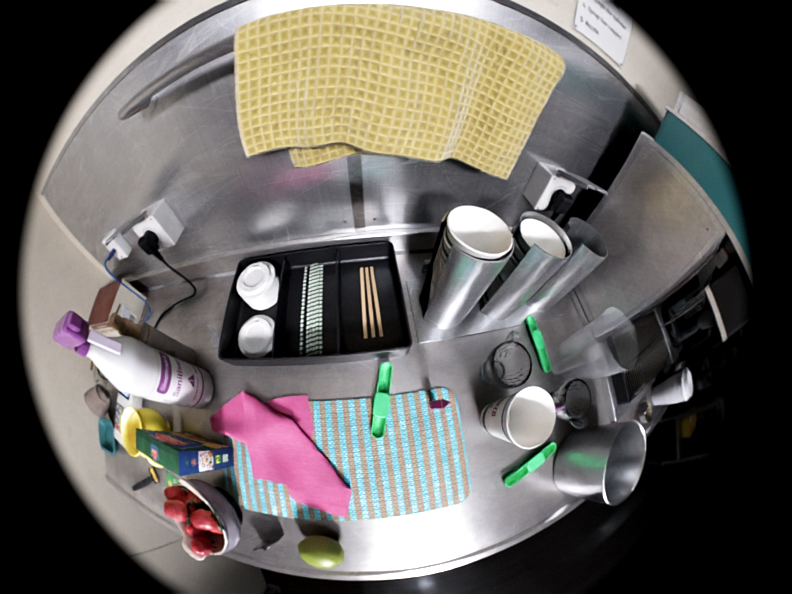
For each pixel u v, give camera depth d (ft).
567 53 0.349
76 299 0.609
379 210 1.270
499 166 0.769
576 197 1.203
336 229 1.356
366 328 1.244
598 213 0.986
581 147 0.825
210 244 1.225
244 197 1.003
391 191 1.158
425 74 0.461
